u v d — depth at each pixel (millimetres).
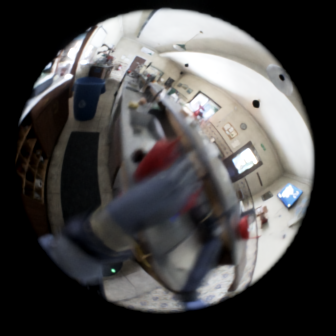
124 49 1645
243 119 2282
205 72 2285
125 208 66
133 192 74
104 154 1148
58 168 540
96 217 53
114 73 2912
